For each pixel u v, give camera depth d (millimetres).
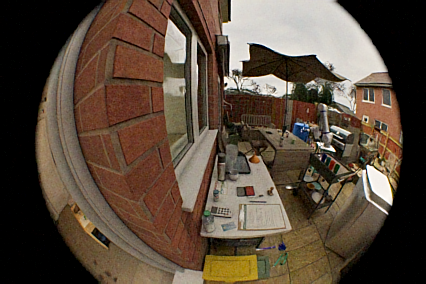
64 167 95
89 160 156
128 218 226
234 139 3313
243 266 562
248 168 1218
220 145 1668
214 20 978
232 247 943
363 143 1558
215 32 1178
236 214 692
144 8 75
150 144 231
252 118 4376
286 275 443
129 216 216
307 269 388
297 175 2101
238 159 1413
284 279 400
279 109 4128
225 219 656
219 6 1659
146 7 77
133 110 168
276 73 2387
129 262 483
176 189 362
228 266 575
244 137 4052
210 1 569
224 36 1124
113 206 219
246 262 597
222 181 1034
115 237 231
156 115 253
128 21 68
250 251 867
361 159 1545
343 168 874
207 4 499
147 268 518
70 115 98
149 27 131
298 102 3912
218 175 1023
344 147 1511
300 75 2016
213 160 1413
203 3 406
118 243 228
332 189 1444
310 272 322
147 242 317
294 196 1578
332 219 873
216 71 1524
